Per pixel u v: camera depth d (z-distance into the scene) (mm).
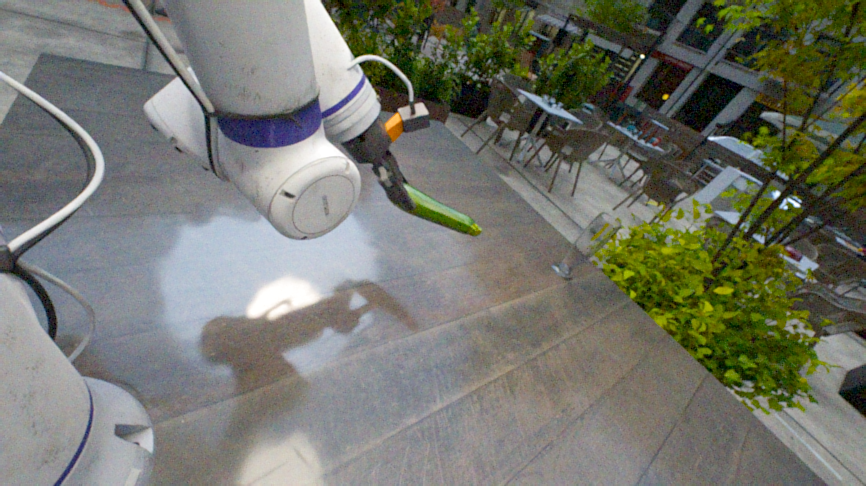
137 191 543
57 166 519
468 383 507
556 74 4911
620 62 10343
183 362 381
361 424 404
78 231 451
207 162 329
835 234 7012
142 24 168
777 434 1960
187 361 383
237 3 171
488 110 3770
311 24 330
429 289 634
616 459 504
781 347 1147
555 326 695
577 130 3333
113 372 348
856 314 2249
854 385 2641
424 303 601
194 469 315
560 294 796
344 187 300
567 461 471
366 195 800
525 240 939
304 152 261
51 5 2589
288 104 229
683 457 557
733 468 581
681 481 518
